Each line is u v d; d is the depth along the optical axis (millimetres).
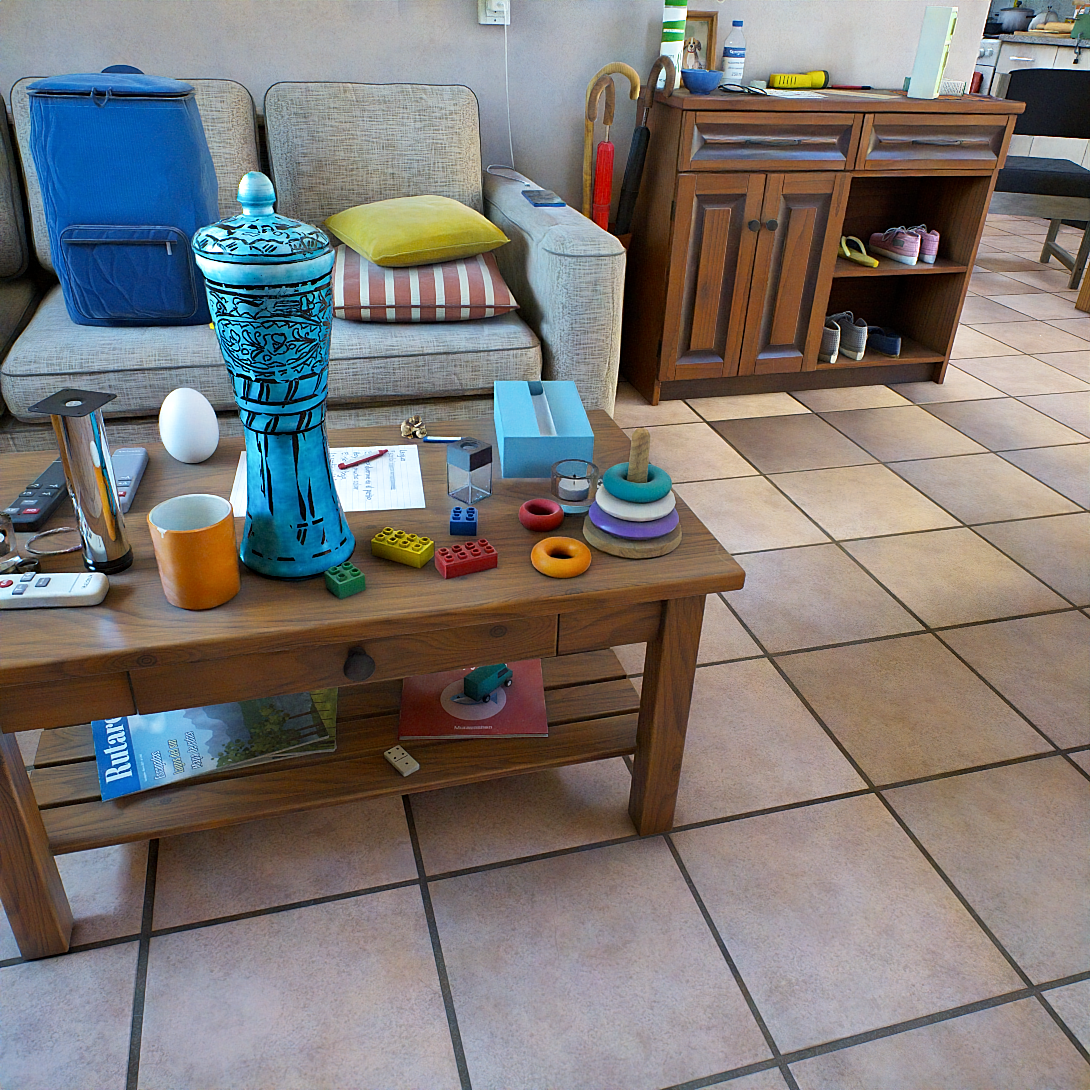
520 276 2056
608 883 1234
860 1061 1038
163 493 1187
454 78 2413
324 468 1007
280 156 2080
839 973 1132
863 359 2829
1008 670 1667
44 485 1153
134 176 1679
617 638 1131
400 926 1165
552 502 1160
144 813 1130
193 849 1256
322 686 1041
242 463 1268
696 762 1436
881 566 1961
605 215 2457
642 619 1128
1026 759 1472
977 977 1134
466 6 2341
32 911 1070
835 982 1121
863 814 1356
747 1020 1075
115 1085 985
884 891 1239
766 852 1289
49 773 1181
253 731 1239
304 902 1192
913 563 1977
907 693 1600
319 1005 1071
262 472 980
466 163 2184
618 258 1855
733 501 2191
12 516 1084
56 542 1075
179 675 983
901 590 1883
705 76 2294
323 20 2271
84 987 1079
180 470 1244
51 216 1700
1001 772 1442
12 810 996
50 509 1118
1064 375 3050
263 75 2293
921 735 1509
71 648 907
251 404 941
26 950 1096
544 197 2104
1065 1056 1052
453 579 1039
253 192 864
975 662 1684
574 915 1189
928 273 2727
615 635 1128
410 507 1179
